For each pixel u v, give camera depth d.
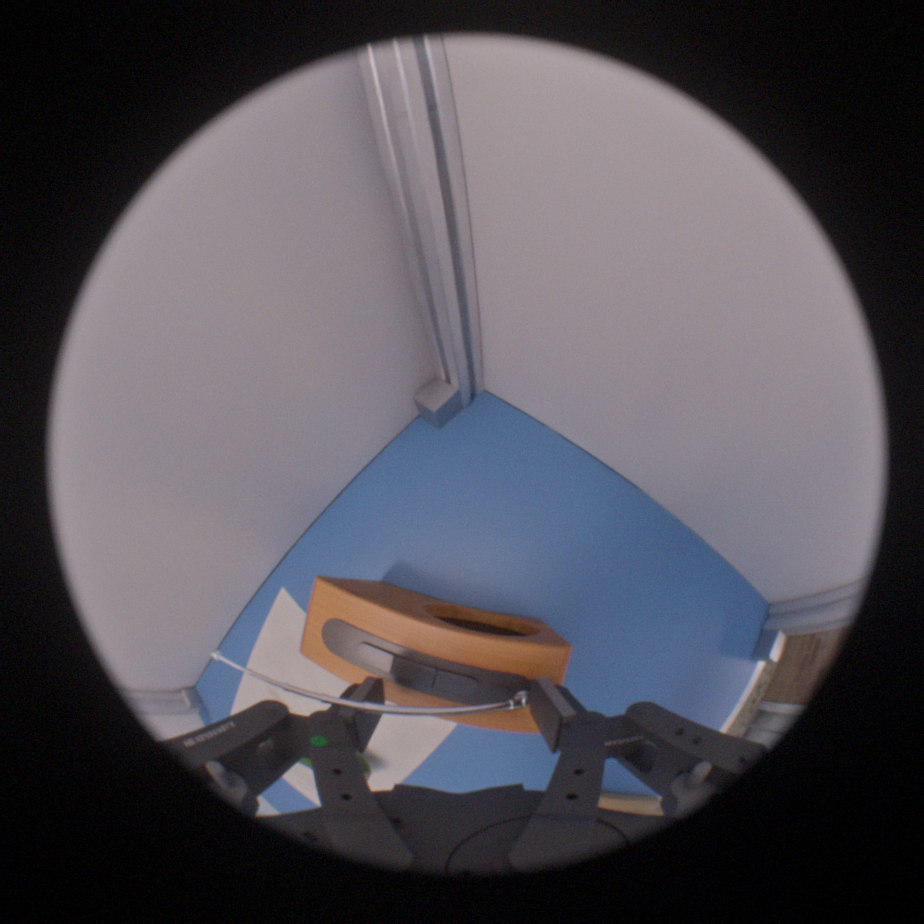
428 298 0.183
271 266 0.085
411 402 0.272
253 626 0.177
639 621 0.159
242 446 0.134
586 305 0.134
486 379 0.285
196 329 0.067
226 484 0.132
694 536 0.185
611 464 0.233
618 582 0.182
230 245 0.054
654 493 0.208
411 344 0.221
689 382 0.113
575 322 0.150
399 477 0.258
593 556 0.198
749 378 0.073
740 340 0.066
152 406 0.058
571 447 0.255
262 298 0.094
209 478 0.116
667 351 0.113
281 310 0.109
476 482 0.247
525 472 0.247
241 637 0.166
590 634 0.164
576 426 0.234
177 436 0.082
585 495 0.228
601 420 0.203
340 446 0.222
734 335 0.068
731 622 0.121
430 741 0.120
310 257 0.101
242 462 0.139
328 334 0.149
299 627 0.182
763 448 0.083
